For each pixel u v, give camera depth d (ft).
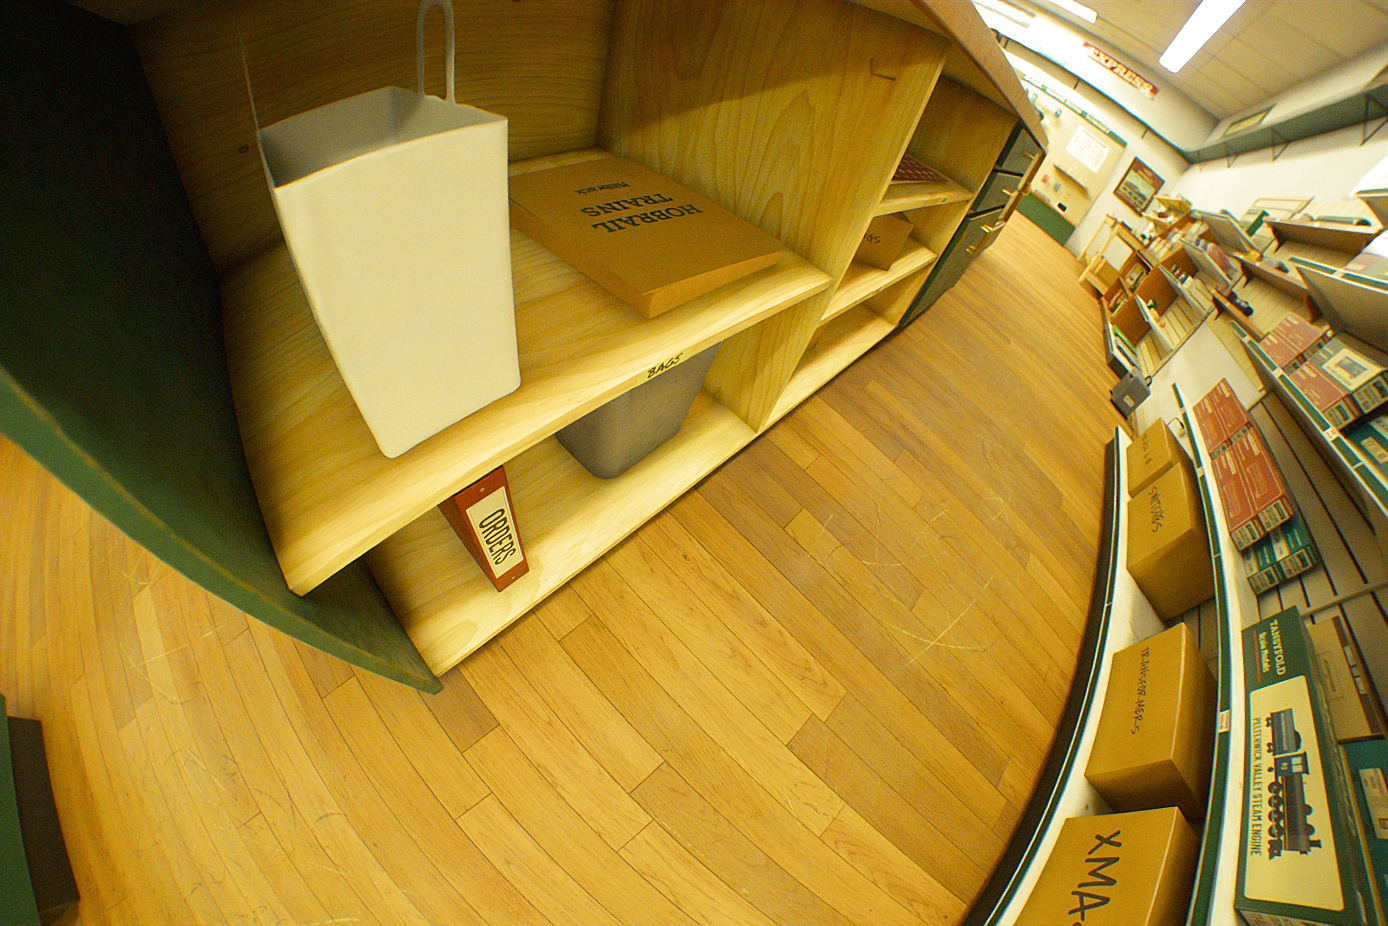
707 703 2.387
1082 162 11.083
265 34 0.714
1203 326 4.391
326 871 1.420
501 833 1.816
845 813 2.113
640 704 2.327
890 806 2.150
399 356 0.863
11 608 1.128
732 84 1.644
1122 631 2.663
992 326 5.793
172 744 1.427
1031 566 3.343
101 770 1.050
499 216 0.788
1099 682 2.359
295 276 1.401
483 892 1.611
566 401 1.254
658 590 2.707
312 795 1.642
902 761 2.317
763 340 2.513
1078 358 6.409
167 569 1.983
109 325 0.346
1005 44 9.901
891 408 4.041
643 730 2.252
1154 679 1.855
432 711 2.086
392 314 0.776
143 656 1.615
